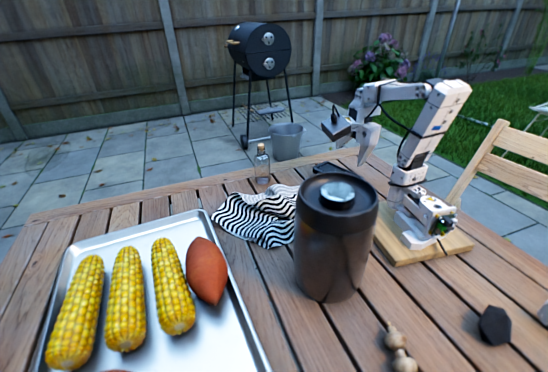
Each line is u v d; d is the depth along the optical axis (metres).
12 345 0.366
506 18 4.422
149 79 3.197
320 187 0.382
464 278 0.424
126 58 3.012
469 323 0.365
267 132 2.892
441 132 0.420
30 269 0.480
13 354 0.356
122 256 0.439
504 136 0.782
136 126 3.248
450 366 0.322
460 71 4.664
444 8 3.924
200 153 2.541
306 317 0.384
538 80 4.035
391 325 0.368
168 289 0.376
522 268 0.434
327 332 0.364
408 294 0.413
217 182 0.698
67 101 3.008
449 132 2.695
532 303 0.383
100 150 2.710
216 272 0.393
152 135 2.979
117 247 0.515
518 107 3.153
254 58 2.169
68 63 2.867
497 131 0.790
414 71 4.343
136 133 3.053
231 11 3.108
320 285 0.376
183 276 0.411
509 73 4.719
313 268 0.364
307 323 0.376
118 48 2.940
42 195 2.058
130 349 0.355
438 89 0.368
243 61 2.267
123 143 2.830
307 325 0.374
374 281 0.428
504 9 4.316
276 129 2.375
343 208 0.336
